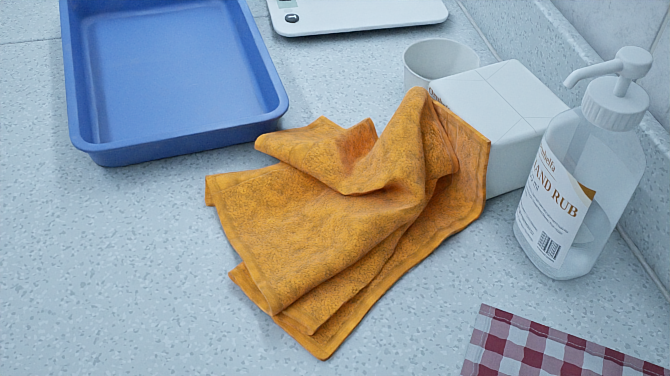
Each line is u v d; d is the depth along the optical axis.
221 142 0.645
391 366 0.497
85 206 0.598
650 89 0.567
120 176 0.625
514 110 0.595
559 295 0.547
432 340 0.514
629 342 0.519
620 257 0.578
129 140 0.602
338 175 0.588
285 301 0.506
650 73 0.564
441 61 0.730
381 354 0.504
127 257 0.560
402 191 0.571
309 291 0.526
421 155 0.570
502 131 0.575
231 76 0.734
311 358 0.500
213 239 0.576
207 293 0.537
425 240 0.575
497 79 0.627
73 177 0.622
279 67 0.753
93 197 0.606
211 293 0.537
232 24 0.803
